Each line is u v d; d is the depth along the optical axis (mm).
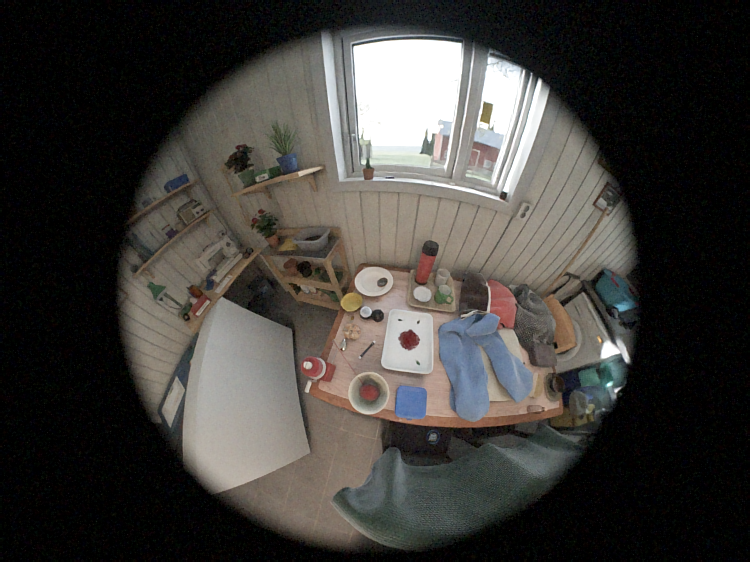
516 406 396
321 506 423
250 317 897
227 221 1060
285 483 504
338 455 722
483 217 659
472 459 333
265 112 362
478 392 403
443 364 567
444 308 757
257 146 517
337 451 742
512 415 377
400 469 336
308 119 423
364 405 465
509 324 575
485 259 867
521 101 210
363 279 881
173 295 638
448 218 734
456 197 617
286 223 1001
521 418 356
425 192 644
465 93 288
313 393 503
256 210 922
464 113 363
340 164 635
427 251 671
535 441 288
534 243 639
